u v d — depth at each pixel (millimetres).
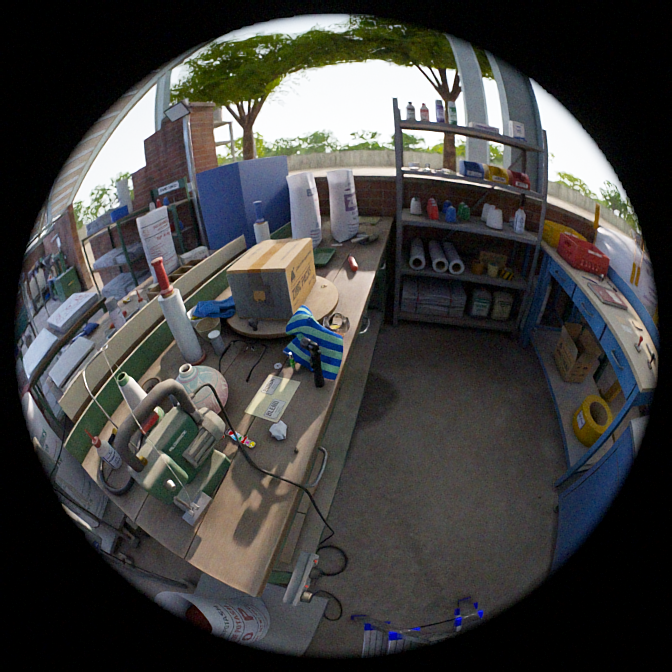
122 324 966
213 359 872
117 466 503
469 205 1983
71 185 5769
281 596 724
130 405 419
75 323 1519
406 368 1975
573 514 657
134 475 336
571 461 949
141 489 473
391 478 1316
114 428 594
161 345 908
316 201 1505
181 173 2589
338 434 1356
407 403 1721
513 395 1645
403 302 2306
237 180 1567
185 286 1296
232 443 612
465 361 1974
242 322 952
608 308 869
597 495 529
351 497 1246
